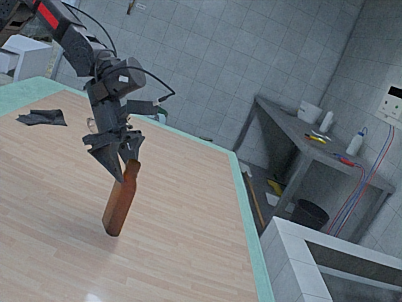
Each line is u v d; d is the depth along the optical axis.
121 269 0.571
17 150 0.786
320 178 2.583
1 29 0.669
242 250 0.791
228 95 3.109
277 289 0.891
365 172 1.680
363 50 2.560
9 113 0.957
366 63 2.450
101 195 0.770
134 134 0.688
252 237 0.872
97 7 2.857
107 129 0.610
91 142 0.570
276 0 2.813
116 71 0.591
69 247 0.565
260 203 2.426
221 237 0.812
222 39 2.943
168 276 0.604
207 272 0.660
